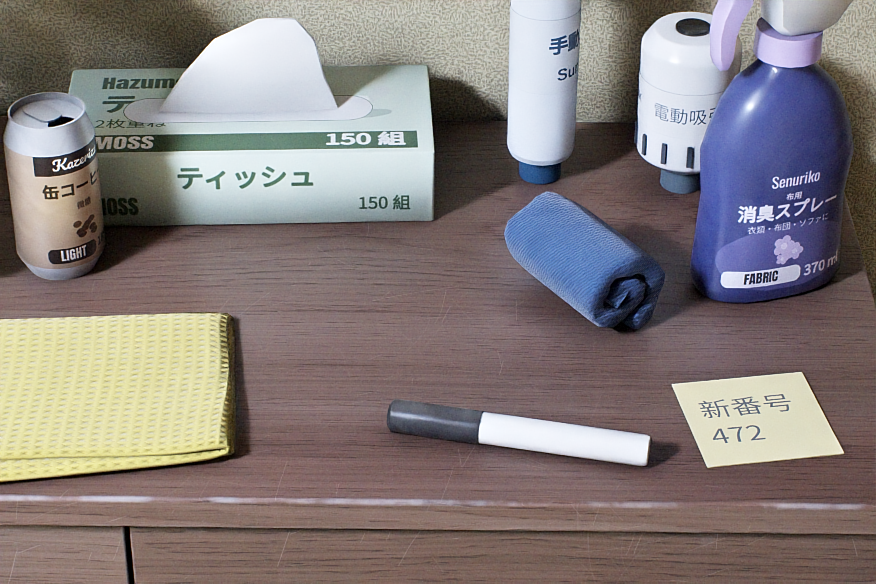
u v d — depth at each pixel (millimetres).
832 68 1436
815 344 1233
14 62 1440
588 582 1151
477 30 1424
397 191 1329
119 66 1441
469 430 1145
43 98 1262
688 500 1115
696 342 1234
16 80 1448
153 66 1441
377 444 1153
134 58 1438
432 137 1330
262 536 1136
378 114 1353
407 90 1379
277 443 1153
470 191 1372
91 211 1266
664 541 1135
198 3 1415
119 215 1330
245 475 1130
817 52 1195
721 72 1308
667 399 1188
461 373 1207
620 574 1148
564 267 1221
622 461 1134
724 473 1134
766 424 1168
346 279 1287
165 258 1305
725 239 1242
